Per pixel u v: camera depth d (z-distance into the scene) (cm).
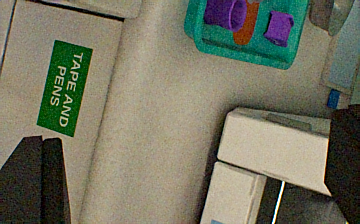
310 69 91.3
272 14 74.8
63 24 64.3
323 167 62.6
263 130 65.8
